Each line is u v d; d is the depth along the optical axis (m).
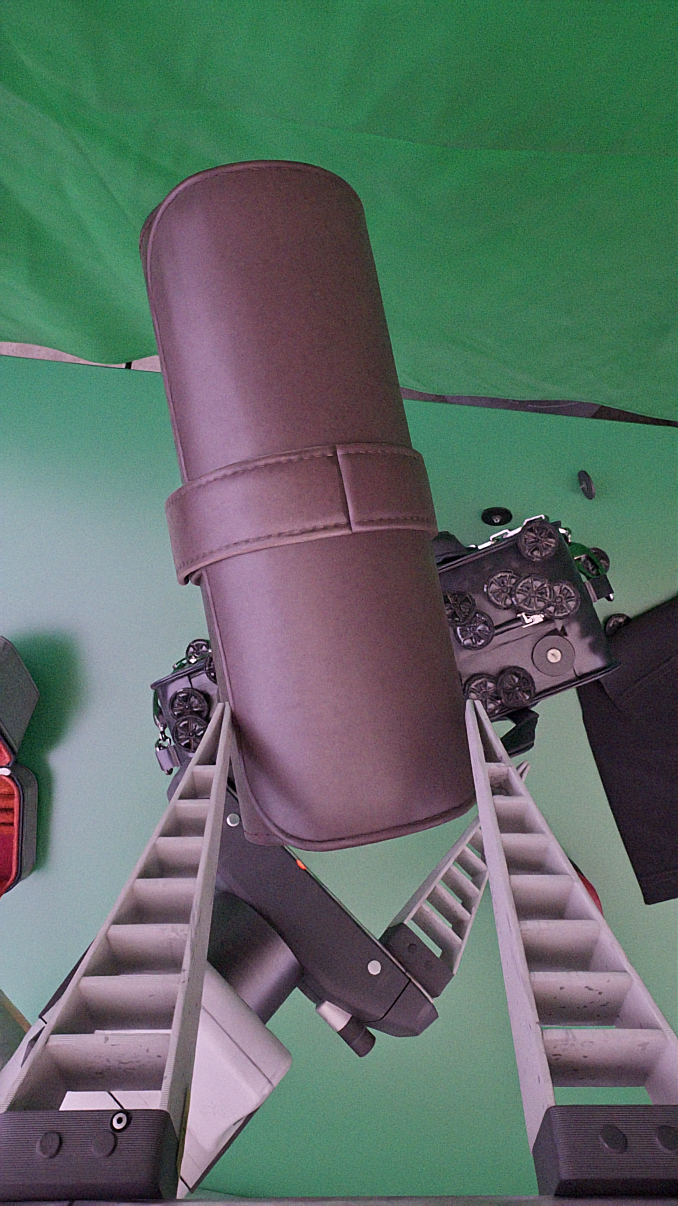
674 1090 0.175
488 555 0.542
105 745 0.751
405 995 0.367
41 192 0.481
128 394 0.765
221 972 0.344
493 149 0.367
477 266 0.482
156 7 0.319
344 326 0.263
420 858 0.723
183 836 0.235
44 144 0.417
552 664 0.529
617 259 0.458
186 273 0.261
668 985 0.701
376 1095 0.717
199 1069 0.284
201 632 0.749
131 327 0.696
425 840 0.723
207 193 0.259
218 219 0.258
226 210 0.257
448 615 0.530
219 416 0.256
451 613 0.530
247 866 0.373
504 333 0.583
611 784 0.709
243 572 0.253
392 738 0.245
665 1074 0.177
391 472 0.259
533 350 0.609
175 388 0.267
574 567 0.547
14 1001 0.747
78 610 0.759
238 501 0.250
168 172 0.430
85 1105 0.298
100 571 0.759
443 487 0.737
